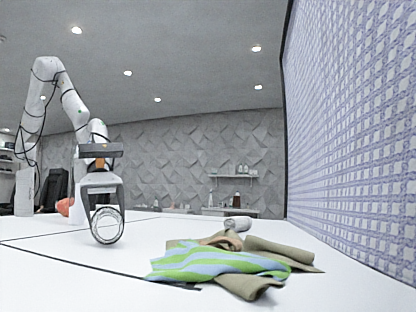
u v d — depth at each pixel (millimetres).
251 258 346
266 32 1794
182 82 3031
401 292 264
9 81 3149
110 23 1977
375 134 373
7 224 893
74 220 970
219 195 3970
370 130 386
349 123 464
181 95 3451
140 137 4832
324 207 646
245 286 272
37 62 865
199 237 758
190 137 4266
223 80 2832
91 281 346
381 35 367
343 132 504
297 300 256
